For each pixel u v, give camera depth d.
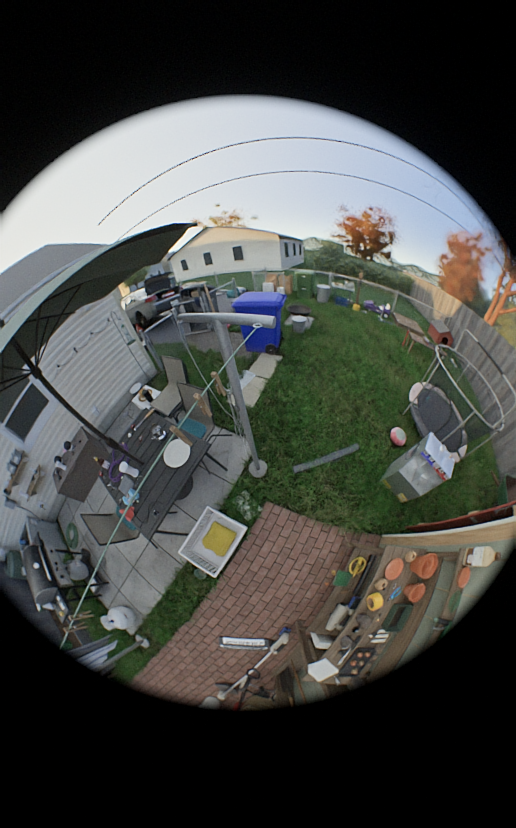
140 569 1.110
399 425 1.757
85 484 1.717
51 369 1.329
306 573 1.037
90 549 1.146
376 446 1.745
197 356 3.332
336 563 1.029
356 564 0.839
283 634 0.494
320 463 1.728
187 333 4.349
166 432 1.471
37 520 0.854
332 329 3.424
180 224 0.195
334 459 1.724
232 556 1.278
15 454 0.730
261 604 0.859
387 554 0.488
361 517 1.197
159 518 0.995
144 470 1.265
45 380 0.459
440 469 0.698
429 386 1.760
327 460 1.732
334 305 4.385
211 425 1.835
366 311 4.177
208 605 0.867
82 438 1.785
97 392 2.234
